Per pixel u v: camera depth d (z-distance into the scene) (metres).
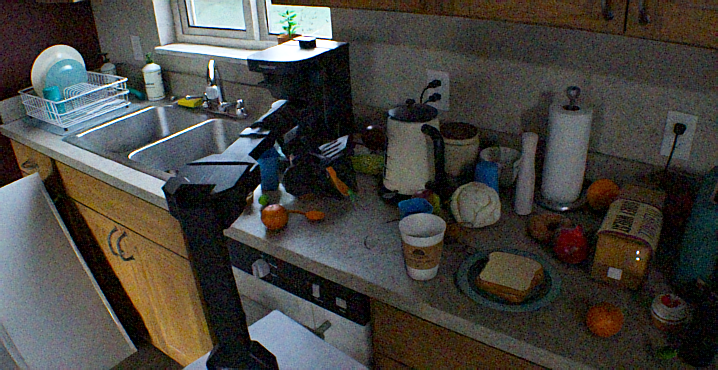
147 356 2.152
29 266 1.739
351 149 0.972
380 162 1.441
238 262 1.371
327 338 1.289
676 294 0.973
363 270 1.097
